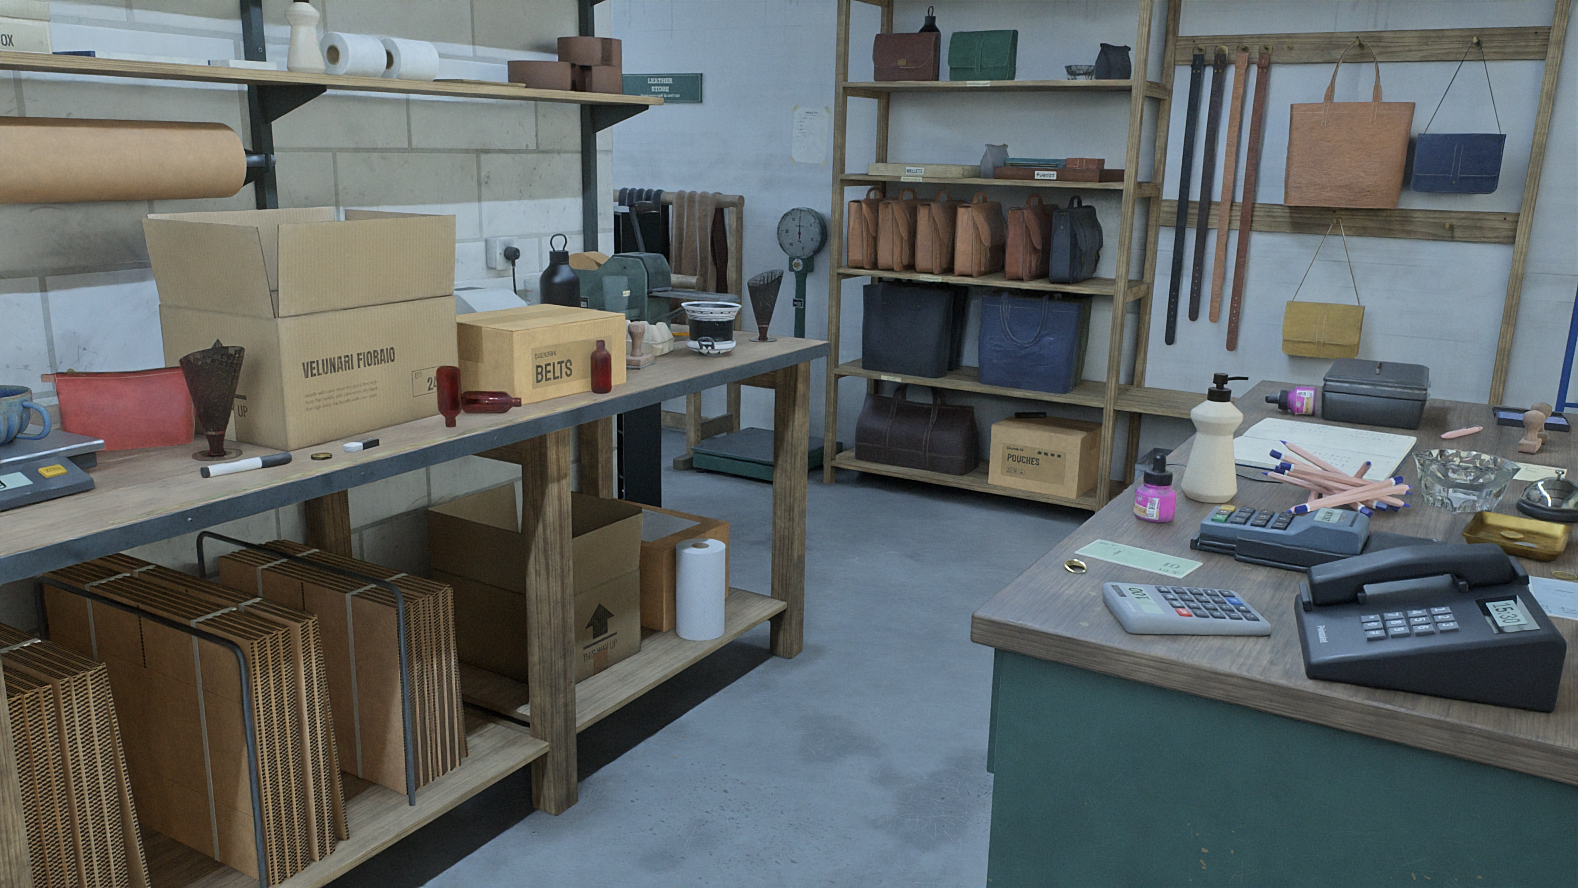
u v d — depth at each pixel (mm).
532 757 2501
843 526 4571
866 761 2834
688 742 2906
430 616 2315
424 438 2109
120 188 2187
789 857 2448
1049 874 1302
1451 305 4189
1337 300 4369
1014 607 1281
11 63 1924
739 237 5421
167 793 2151
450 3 2997
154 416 2001
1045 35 4712
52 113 2238
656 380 2660
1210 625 1213
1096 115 4673
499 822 2551
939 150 5027
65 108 2256
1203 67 4443
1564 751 1009
